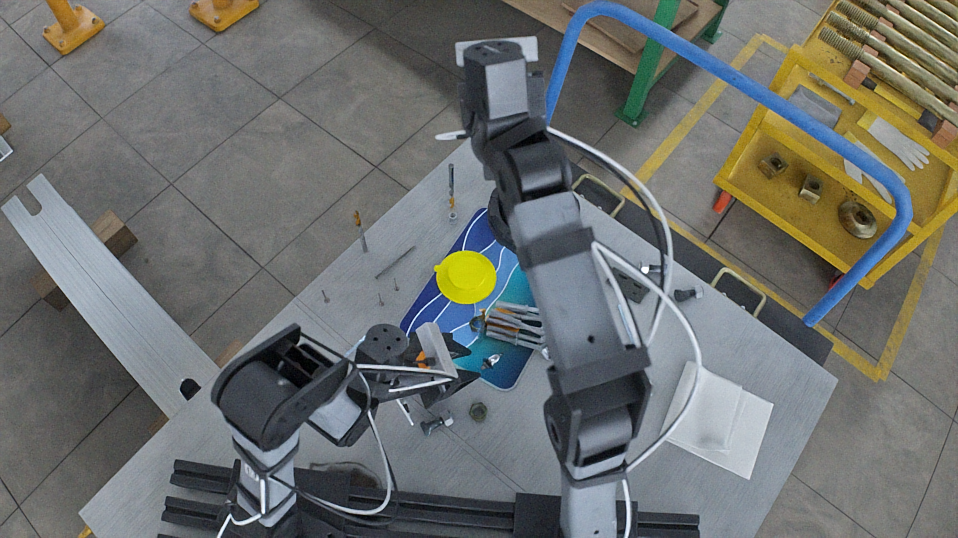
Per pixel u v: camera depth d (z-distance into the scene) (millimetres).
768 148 1878
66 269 1463
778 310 1127
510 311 1083
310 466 948
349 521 912
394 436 977
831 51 1717
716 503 939
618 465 620
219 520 851
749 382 1036
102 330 1392
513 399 1012
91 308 1416
